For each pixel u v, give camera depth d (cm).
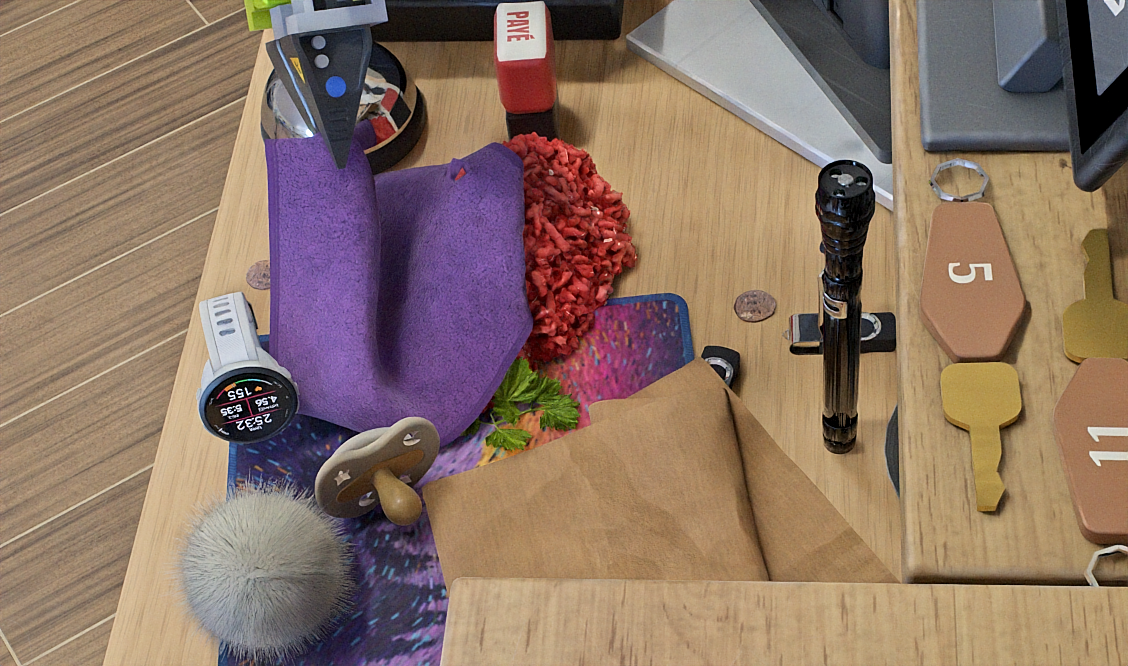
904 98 66.1
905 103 66.0
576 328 95.1
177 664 86.5
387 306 94.5
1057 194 63.1
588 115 105.3
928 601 52.0
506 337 91.7
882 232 98.9
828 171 78.4
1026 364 59.1
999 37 65.7
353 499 88.6
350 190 89.5
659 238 99.7
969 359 58.8
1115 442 56.4
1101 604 51.6
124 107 255.0
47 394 227.1
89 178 247.6
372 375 89.8
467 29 108.4
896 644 51.3
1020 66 63.9
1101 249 61.0
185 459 93.2
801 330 94.2
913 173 64.0
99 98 256.3
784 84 104.2
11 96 257.6
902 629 51.6
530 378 92.1
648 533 86.6
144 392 226.3
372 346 89.9
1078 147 59.3
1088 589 52.0
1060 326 59.8
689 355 94.5
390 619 86.7
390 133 102.3
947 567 55.0
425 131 105.4
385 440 87.1
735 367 92.9
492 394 91.8
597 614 52.4
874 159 100.5
